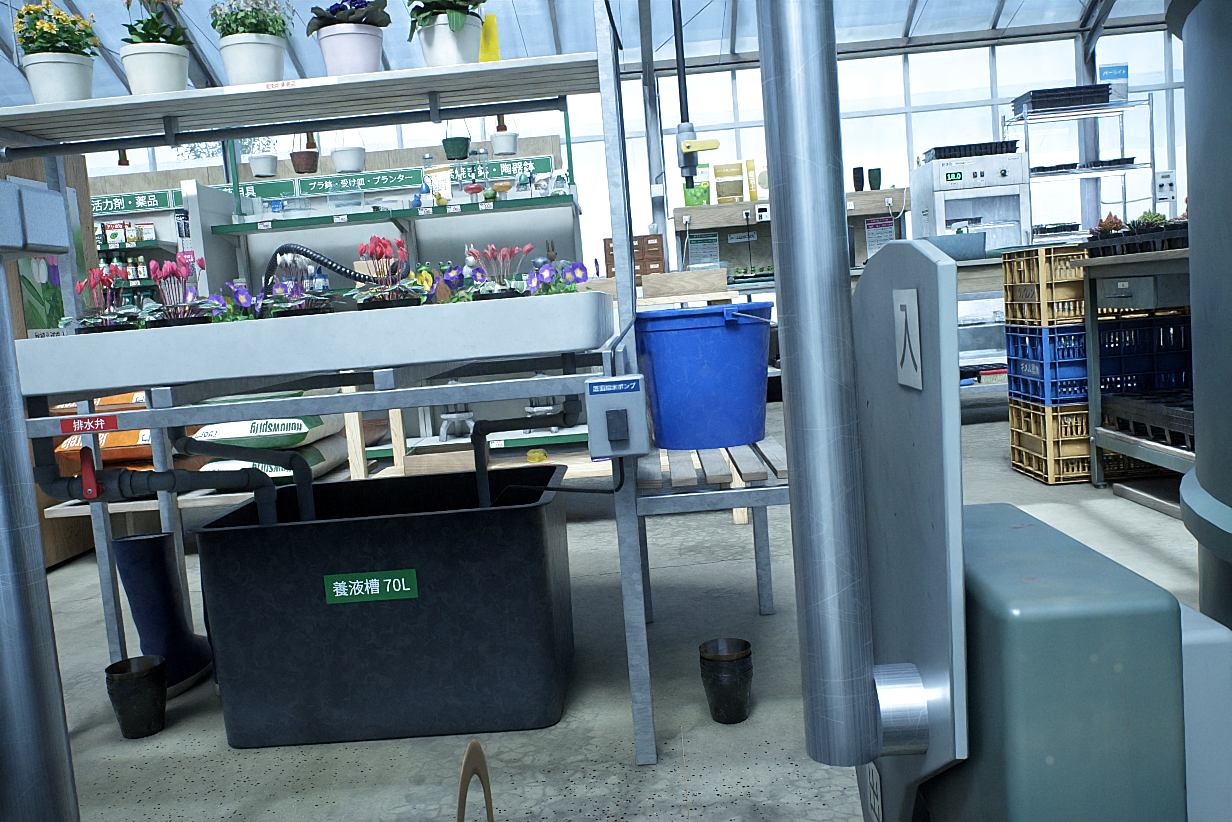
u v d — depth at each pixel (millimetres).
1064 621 209
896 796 297
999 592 218
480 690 1850
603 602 2624
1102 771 211
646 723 1672
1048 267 3522
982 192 6768
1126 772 211
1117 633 208
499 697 1850
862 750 256
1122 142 7259
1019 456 3888
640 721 1672
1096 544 2781
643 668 1663
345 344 1632
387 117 1967
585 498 4083
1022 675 210
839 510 250
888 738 253
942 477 222
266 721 1870
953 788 257
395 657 1848
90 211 3975
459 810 632
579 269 1994
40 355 1649
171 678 2185
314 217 5216
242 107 1957
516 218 5561
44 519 3526
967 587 233
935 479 228
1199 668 237
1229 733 238
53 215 486
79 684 2324
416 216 5324
